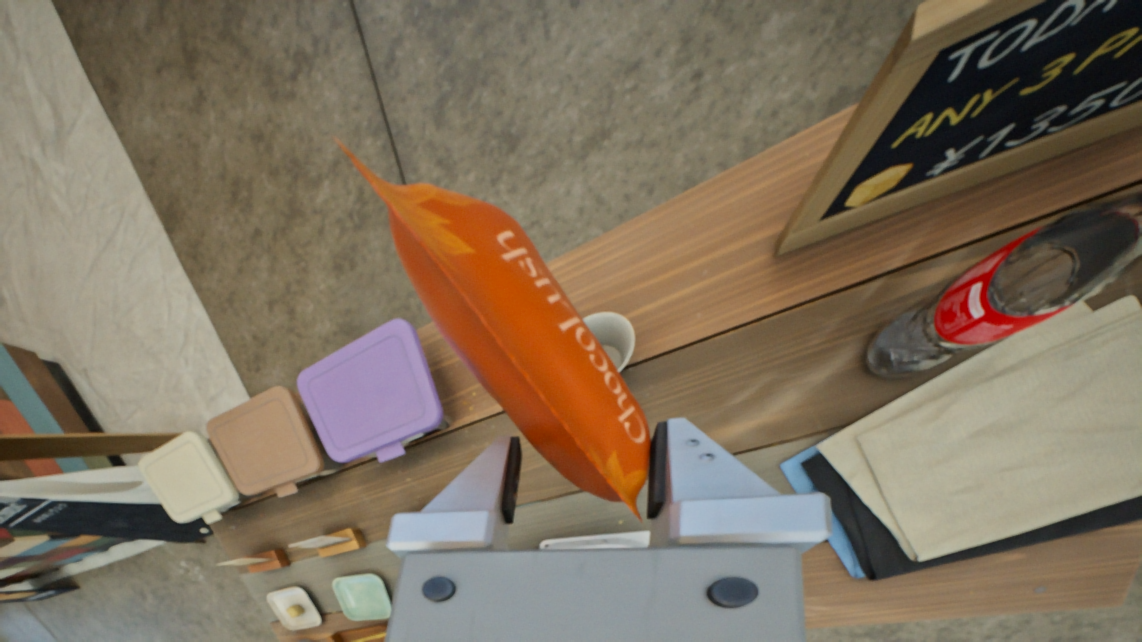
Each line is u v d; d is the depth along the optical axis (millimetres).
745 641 55
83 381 1378
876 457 292
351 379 349
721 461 76
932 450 281
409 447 425
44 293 1246
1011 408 259
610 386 77
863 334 272
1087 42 152
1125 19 146
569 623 62
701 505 69
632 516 383
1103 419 249
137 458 1475
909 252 248
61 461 1324
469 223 62
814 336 281
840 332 276
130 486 897
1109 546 284
